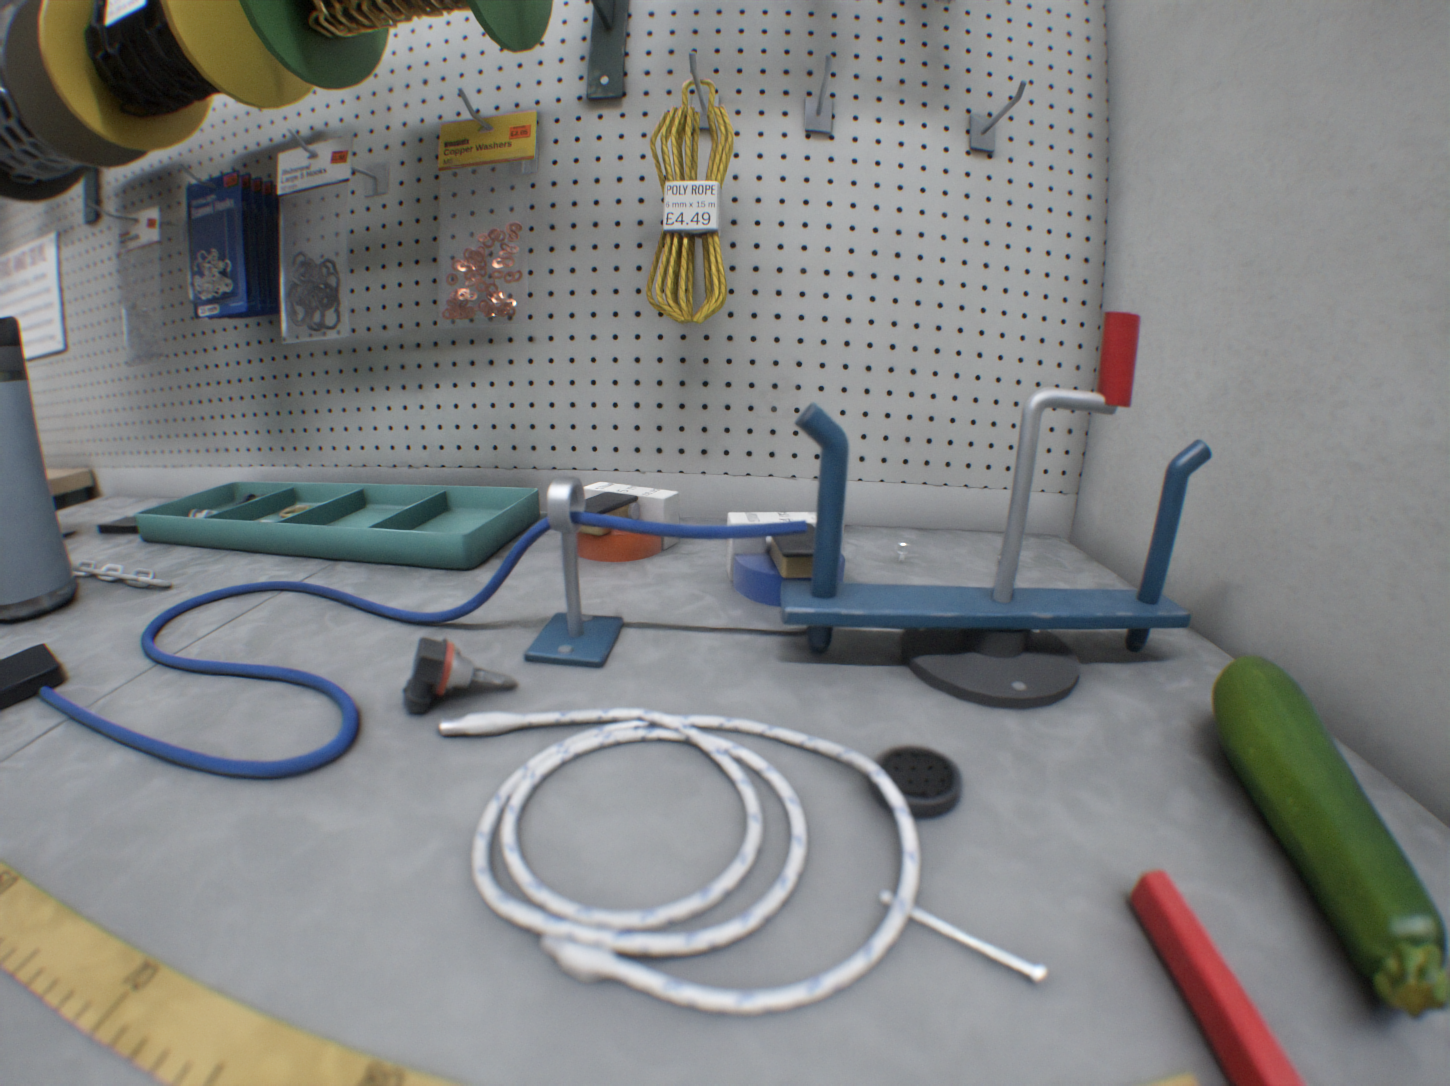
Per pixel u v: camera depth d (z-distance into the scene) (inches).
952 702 11.65
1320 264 10.06
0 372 9.13
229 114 19.18
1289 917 5.31
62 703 7.57
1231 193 12.85
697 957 5.94
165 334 22.82
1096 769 9.19
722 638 14.35
